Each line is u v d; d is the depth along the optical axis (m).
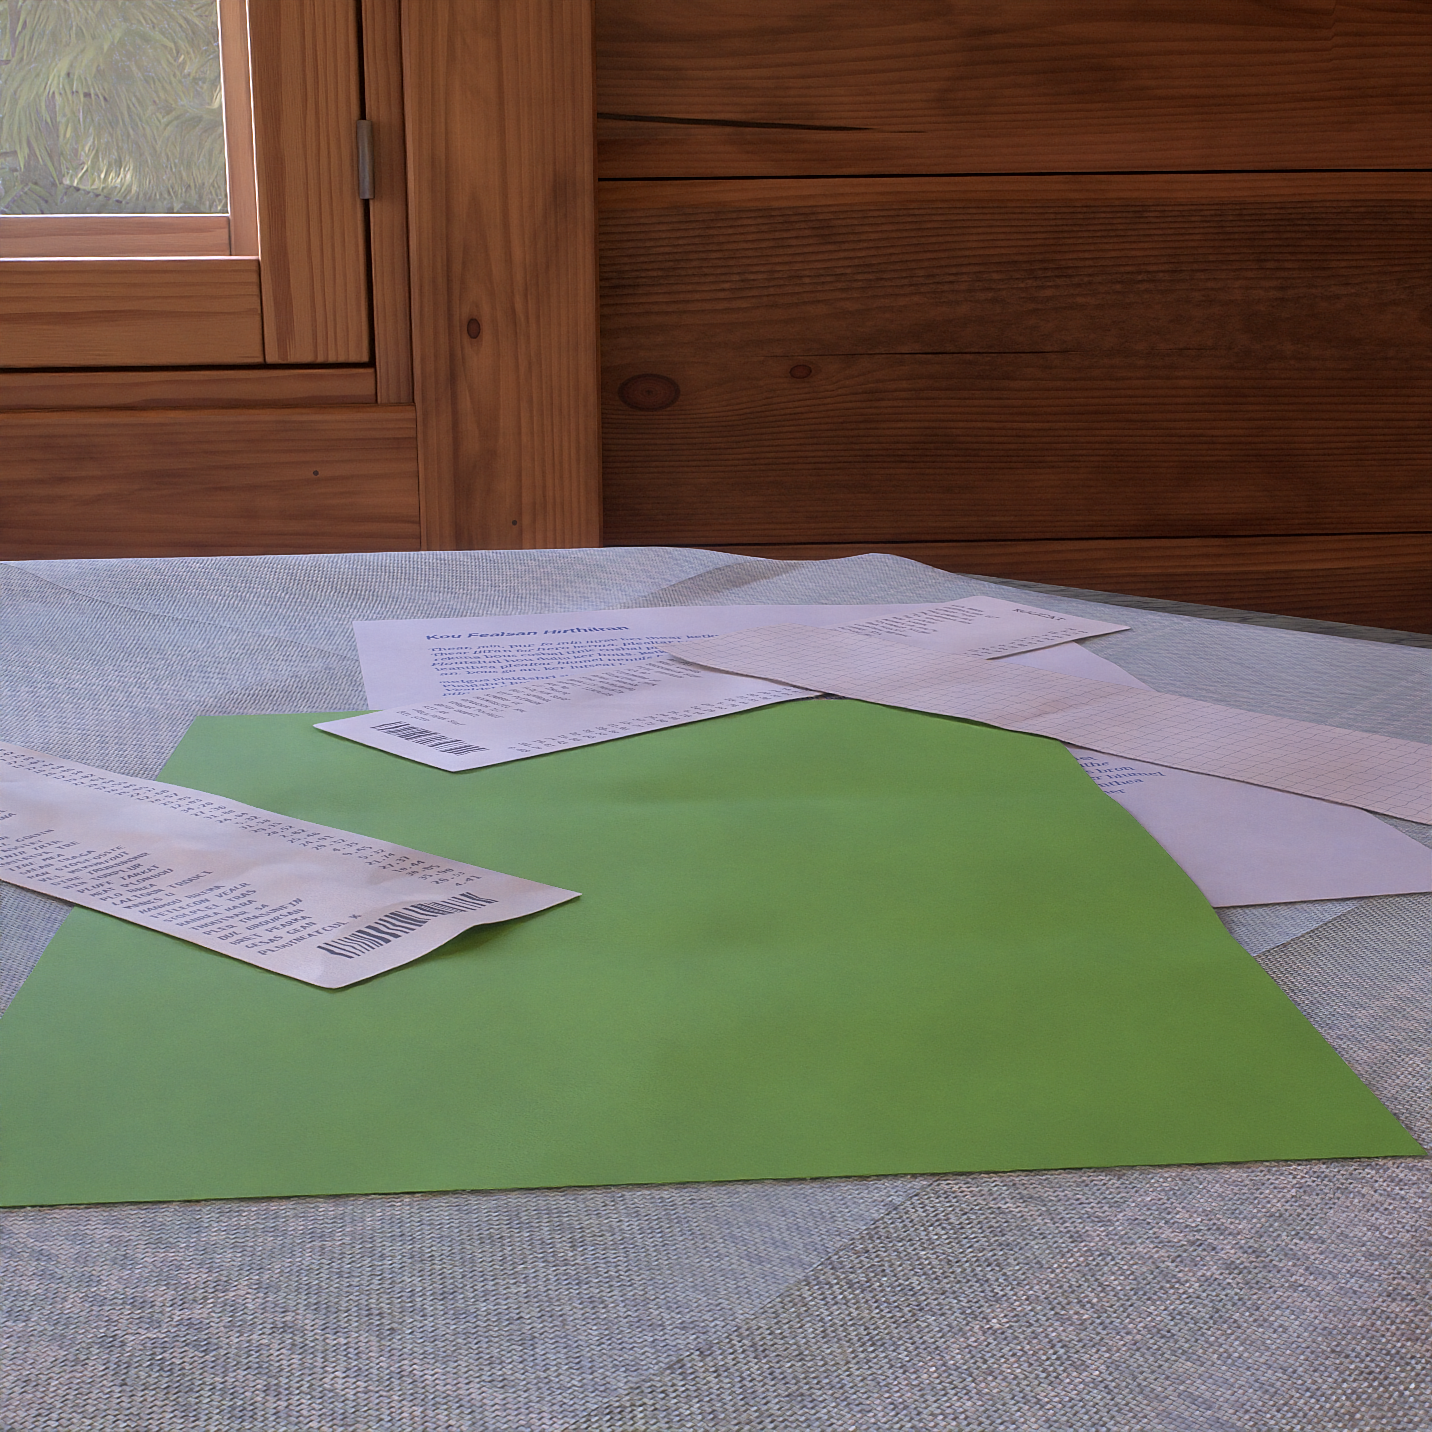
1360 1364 0.259
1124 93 1.358
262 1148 0.315
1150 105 1.362
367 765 0.516
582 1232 0.291
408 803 0.484
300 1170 0.308
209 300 1.307
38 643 0.644
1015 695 0.577
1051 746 0.530
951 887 0.423
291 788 0.496
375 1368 0.258
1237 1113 0.326
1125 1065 0.344
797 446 1.380
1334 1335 0.265
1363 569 1.457
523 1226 0.293
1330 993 0.375
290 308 1.315
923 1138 0.318
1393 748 0.532
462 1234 0.291
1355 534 1.464
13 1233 0.291
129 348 1.307
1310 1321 0.268
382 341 1.327
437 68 1.277
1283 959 0.391
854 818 0.466
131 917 0.411
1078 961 0.386
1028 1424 0.246
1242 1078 0.339
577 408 1.336
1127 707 0.569
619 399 1.357
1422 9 1.373
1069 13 1.342
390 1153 0.313
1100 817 0.467
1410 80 1.383
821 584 0.732
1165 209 1.378
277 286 1.311
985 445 1.398
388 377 1.333
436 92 1.280
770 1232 0.291
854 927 0.404
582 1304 0.273
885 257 1.360
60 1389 0.254
